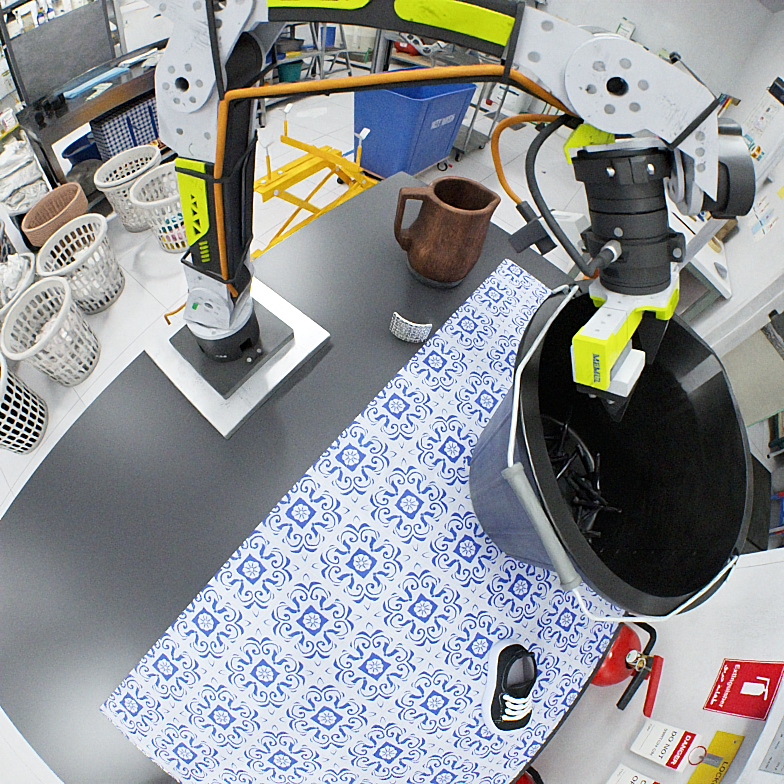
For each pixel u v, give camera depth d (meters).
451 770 0.325
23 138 1.977
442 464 0.502
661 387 0.383
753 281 0.808
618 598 0.200
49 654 0.291
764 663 0.249
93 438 0.436
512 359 0.588
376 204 0.701
